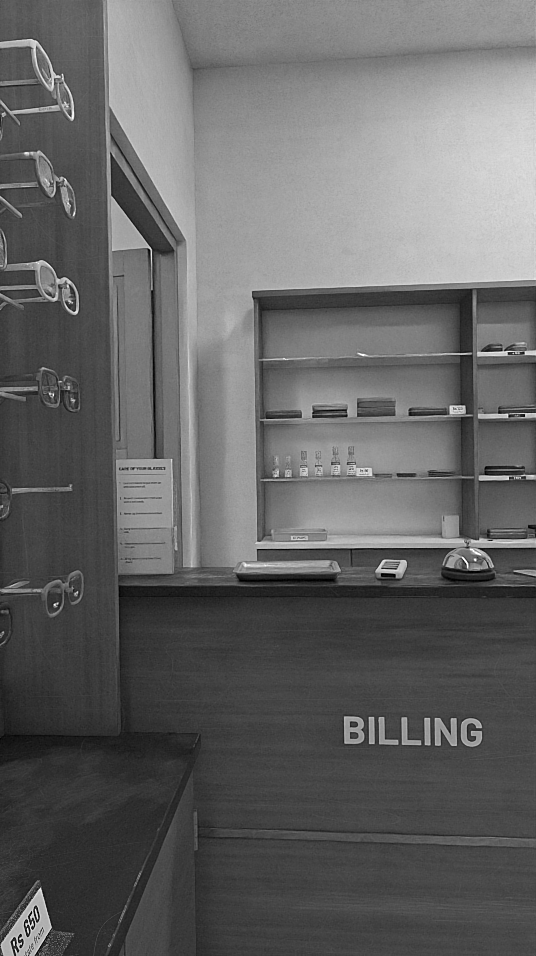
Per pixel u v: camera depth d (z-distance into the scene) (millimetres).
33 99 952
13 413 961
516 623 990
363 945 1016
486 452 2845
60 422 955
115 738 948
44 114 951
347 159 2887
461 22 2656
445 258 2857
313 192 2901
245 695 1026
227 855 1032
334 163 2892
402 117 2864
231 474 2948
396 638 1006
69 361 953
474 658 996
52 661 961
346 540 2703
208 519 2959
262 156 2918
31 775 839
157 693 1038
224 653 1028
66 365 953
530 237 2826
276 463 2769
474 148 2841
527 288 2619
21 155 764
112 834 701
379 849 1012
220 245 2939
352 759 1014
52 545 958
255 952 1030
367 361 2883
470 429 2682
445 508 2863
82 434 952
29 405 959
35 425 958
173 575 1094
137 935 657
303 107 2900
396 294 2678
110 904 589
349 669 1012
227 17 2603
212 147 2936
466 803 1000
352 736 1013
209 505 2958
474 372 2624
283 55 2849
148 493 1092
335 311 2892
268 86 2911
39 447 958
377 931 1014
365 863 1014
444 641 1000
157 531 1092
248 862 1029
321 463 2906
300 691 1019
